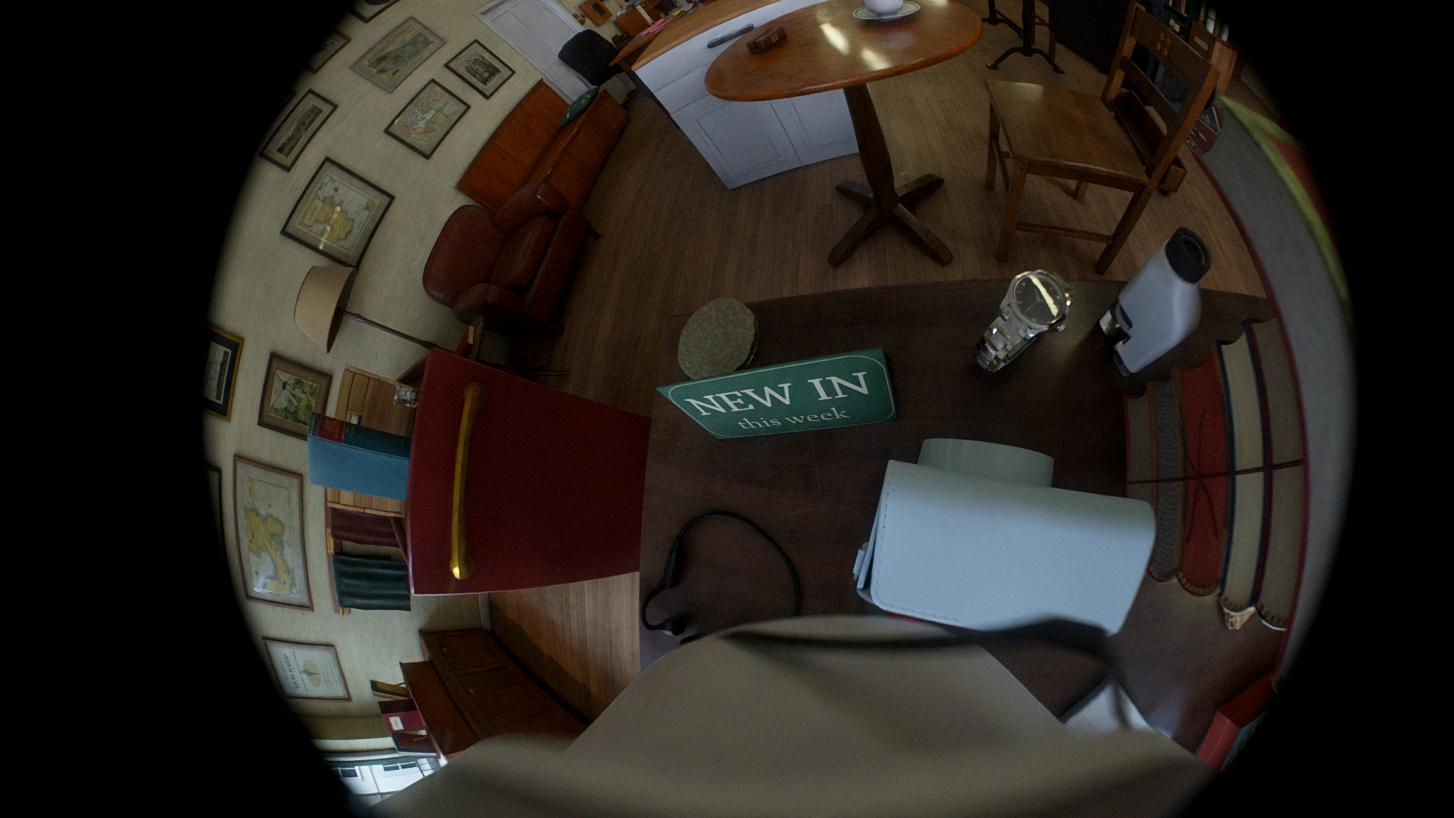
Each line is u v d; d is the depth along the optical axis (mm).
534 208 1482
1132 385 172
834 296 286
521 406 469
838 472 251
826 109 1063
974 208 1014
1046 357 207
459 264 1449
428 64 766
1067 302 151
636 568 683
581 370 1611
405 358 1309
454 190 1440
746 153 1291
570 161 1954
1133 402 162
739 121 1121
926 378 241
